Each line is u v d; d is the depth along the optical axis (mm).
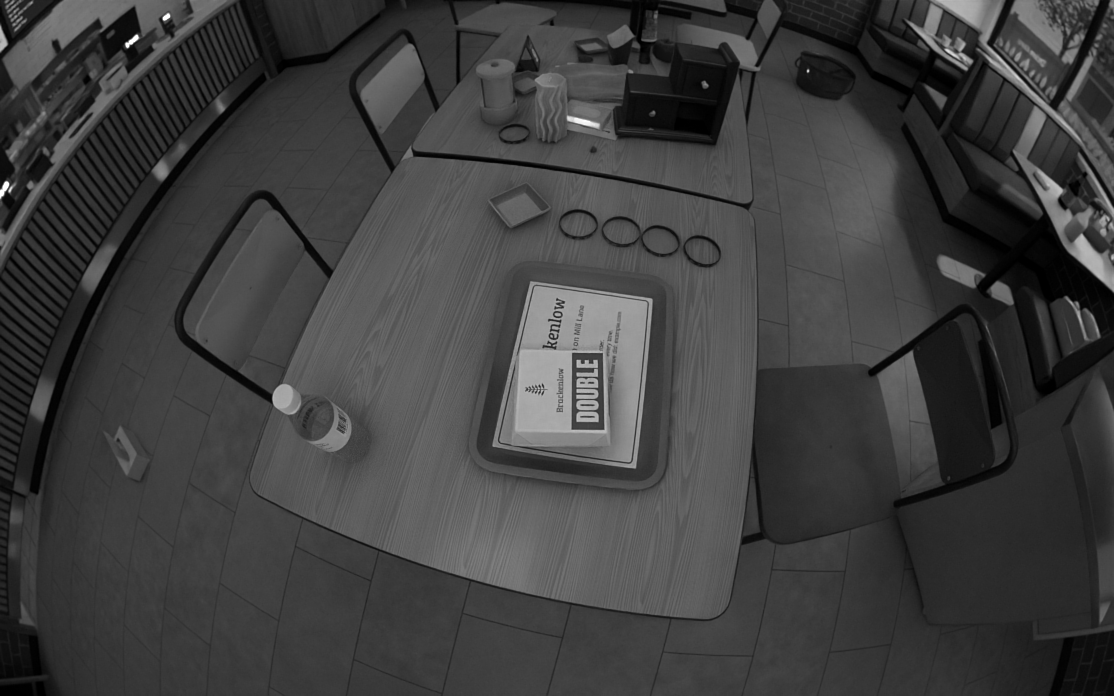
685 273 761
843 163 2083
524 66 1087
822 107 2368
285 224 856
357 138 2084
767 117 2230
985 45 1967
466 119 964
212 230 1812
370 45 2693
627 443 621
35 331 1046
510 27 1234
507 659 1053
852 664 975
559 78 799
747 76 2466
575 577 536
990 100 1390
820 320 1593
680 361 684
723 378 671
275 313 1576
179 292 1630
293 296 1613
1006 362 1298
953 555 904
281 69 2614
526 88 1020
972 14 1891
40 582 727
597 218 814
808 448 909
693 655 1055
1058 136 1225
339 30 2523
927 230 1889
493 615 1119
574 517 575
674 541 559
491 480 597
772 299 1632
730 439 626
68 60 1414
